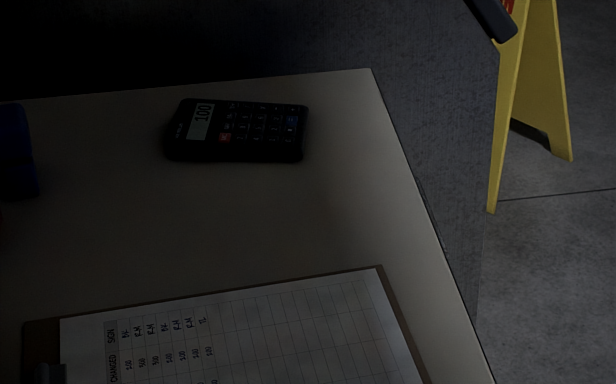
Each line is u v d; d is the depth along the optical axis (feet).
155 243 3.107
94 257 3.059
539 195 7.481
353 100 3.794
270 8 4.126
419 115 4.526
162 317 2.805
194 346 2.707
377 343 2.699
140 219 3.211
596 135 8.138
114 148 3.560
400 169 3.407
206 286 2.935
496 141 7.115
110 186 3.367
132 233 3.152
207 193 3.320
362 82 3.905
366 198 3.274
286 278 2.955
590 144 8.031
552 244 7.002
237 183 3.363
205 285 2.939
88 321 2.799
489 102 4.541
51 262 3.044
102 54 4.134
